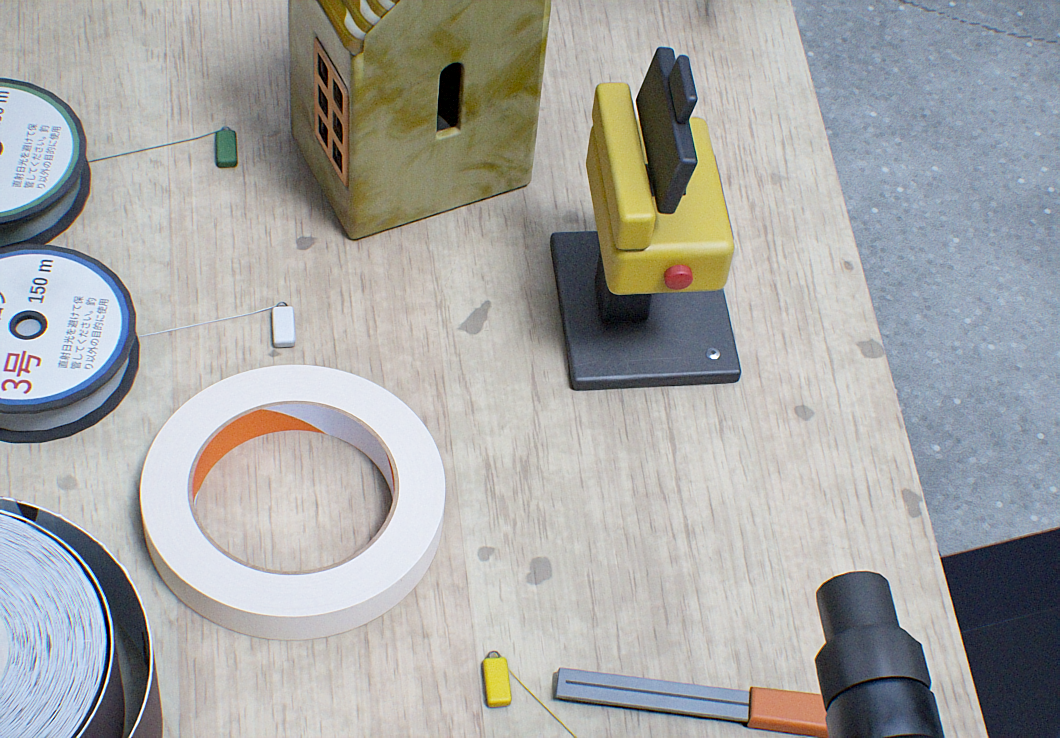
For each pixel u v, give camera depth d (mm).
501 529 821
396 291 887
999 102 2028
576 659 789
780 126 962
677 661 792
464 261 900
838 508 839
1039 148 1996
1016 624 1323
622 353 867
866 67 2042
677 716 778
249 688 771
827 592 586
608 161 804
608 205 808
